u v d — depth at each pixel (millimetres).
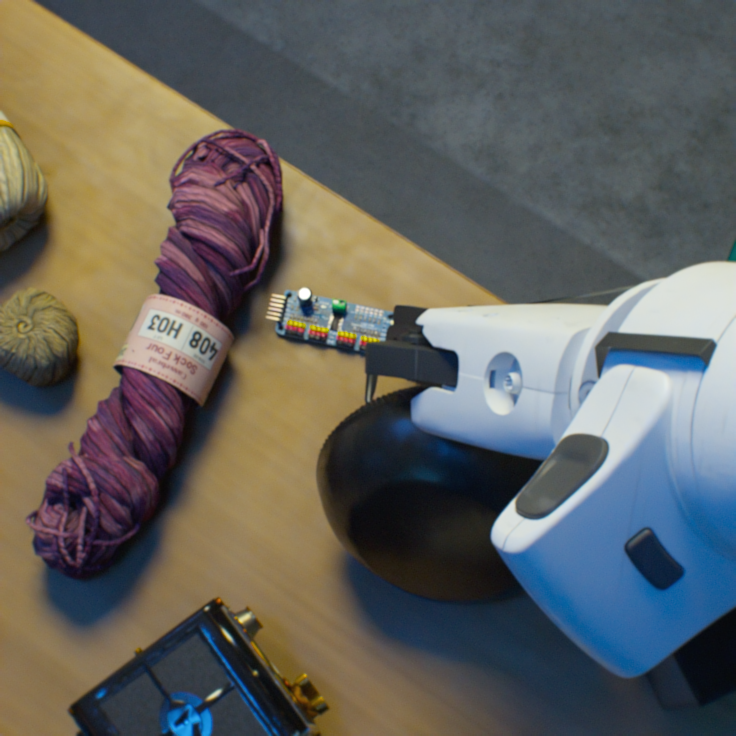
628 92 1738
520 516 374
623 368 377
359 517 593
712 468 346
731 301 360
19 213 687
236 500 673
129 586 660
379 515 588
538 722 640
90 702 519
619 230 1681
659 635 380
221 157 683
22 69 745
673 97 1735
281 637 653
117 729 517
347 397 688
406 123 1726
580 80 1743
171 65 1753
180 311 647
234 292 673
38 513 642
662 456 360
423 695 644
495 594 607
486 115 1729
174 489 675
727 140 1717
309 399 688
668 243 1675
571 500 361
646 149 1714
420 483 568
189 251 663
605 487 360
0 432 684
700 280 383
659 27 1766
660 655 382
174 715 517
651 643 380
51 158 729
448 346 465
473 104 1734
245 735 516
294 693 595
